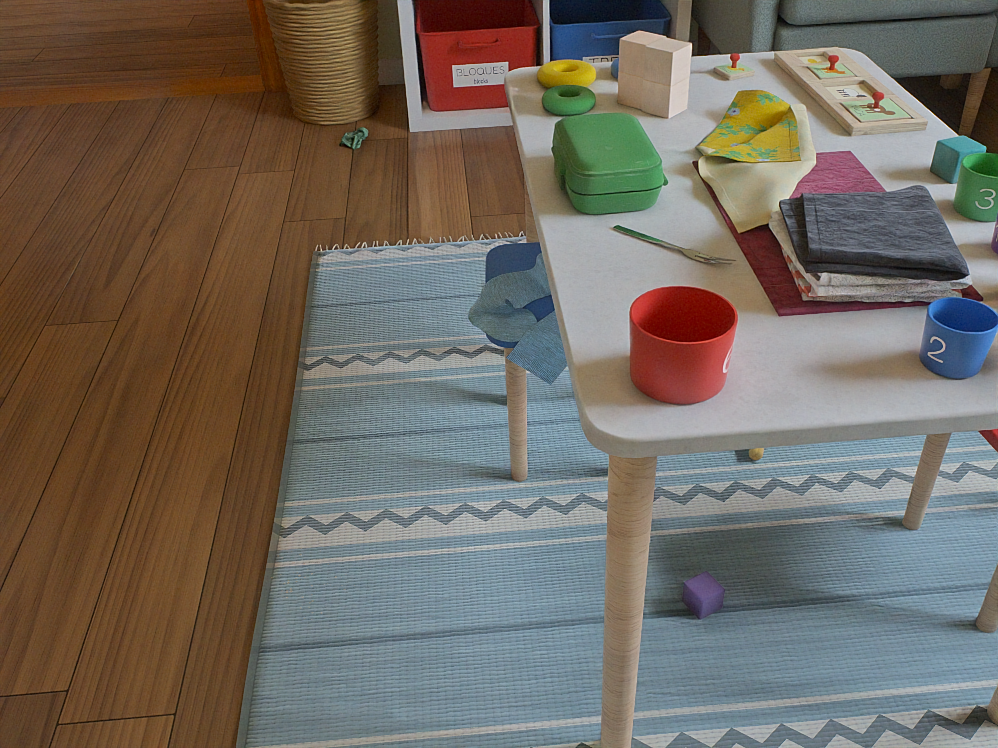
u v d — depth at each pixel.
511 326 1.331
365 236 2.180
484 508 1.464
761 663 1.224
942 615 1.273
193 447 1.611
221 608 1.333
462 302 1.932
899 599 1.297
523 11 2.821
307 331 1.869
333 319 1.900
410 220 2.234
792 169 1.115
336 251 2.118
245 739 1.163
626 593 0.937
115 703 1.216
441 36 2.529
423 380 1.729
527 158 1.227
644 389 0.825
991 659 1.216
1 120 2.831
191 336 1.879
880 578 1.327
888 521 1.412
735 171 1.127
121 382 1.765
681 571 1.349
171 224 2.261
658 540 1.398
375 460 1.561
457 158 2.501
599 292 0.965
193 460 1.584
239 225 2.245
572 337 0.903
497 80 2.617
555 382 1.710
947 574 1.328
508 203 2.285
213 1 3.761
